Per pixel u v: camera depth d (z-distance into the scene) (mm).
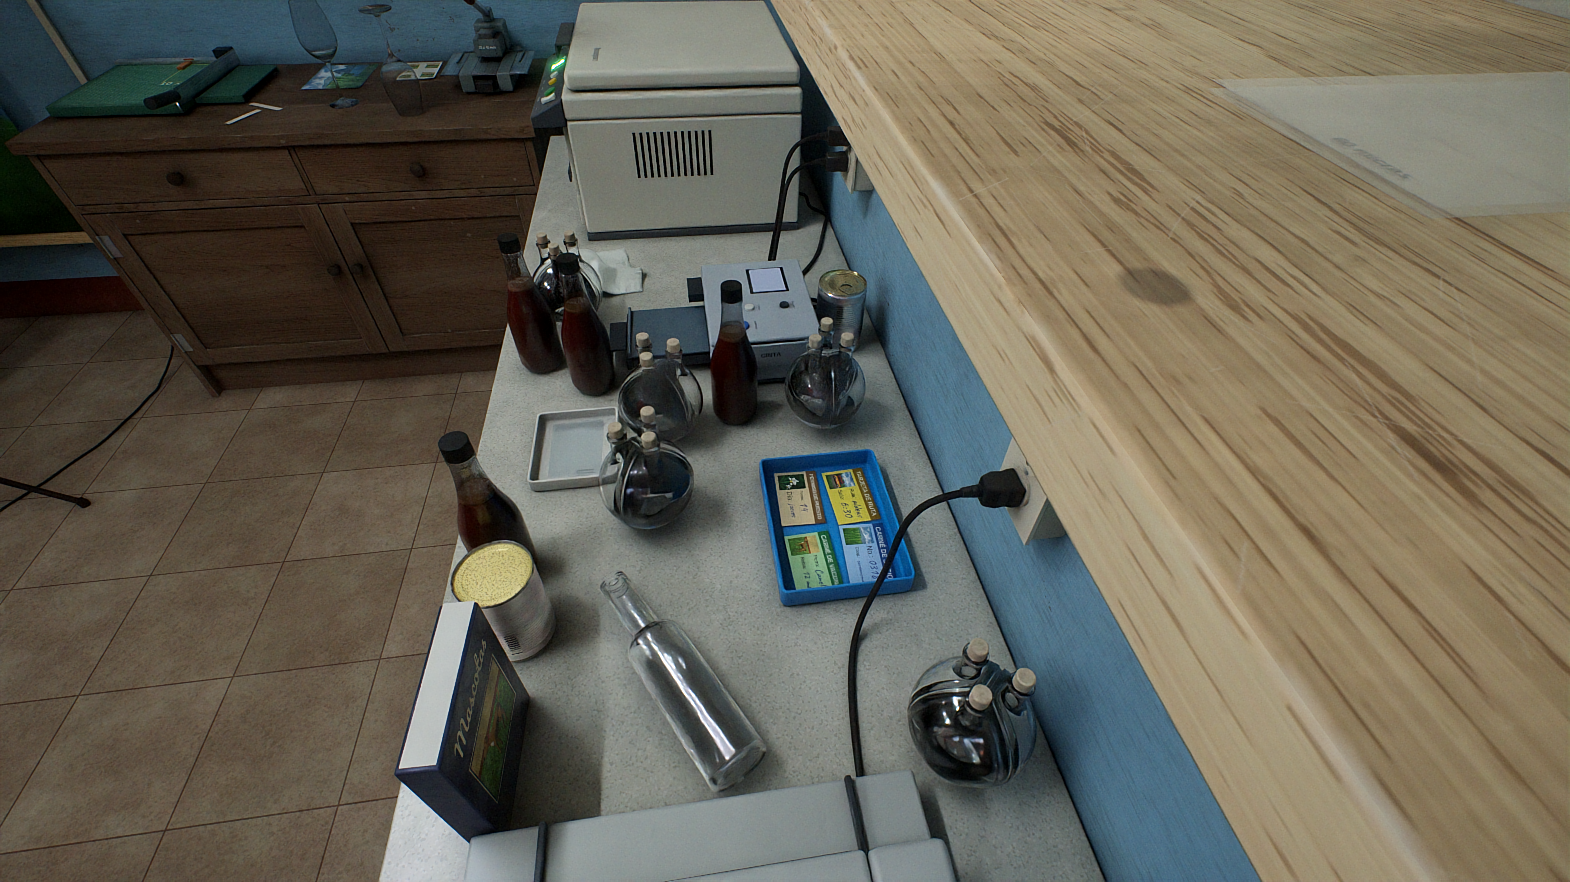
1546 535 70
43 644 1495
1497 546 69
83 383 2110
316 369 2097
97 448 1916
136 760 1328
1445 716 56
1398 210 123
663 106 1144
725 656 699
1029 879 563
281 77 1856
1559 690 58
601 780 611
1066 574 588
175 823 1252
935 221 129
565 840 539
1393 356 92
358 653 1496
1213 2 234
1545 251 113
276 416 2023
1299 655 60
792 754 631
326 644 1509
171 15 1825
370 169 1681
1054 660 622
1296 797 58
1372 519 71
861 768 618
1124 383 86
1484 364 91
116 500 1785
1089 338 93
